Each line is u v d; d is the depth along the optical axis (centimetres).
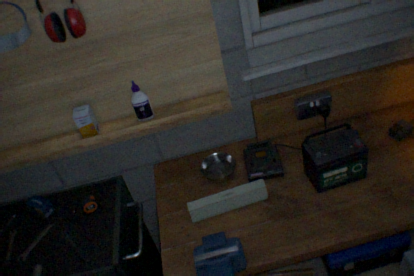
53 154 157.6
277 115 172.6
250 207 154.3
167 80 157.0
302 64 159.3
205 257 127.7
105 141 170.2
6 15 132.4
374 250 183.6
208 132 178.7
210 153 181.4
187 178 172.7
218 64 156.3
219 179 164.1
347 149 145.1
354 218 141.3
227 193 152.5
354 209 144.0
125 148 176.9
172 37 146.6
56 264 150.8
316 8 168.5
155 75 154.9
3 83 147.1
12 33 136.5
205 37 148.6
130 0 136.3
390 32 160.2
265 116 171.9
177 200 164.6
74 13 129.5
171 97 162.0
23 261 154.2
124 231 161.7
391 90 174.0
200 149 184.2
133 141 175.2
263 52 168.6
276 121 174.5
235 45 155.0
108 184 177.5
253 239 143.6
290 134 179.8
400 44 166.4
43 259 153.8
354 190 150.2
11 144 163.7
